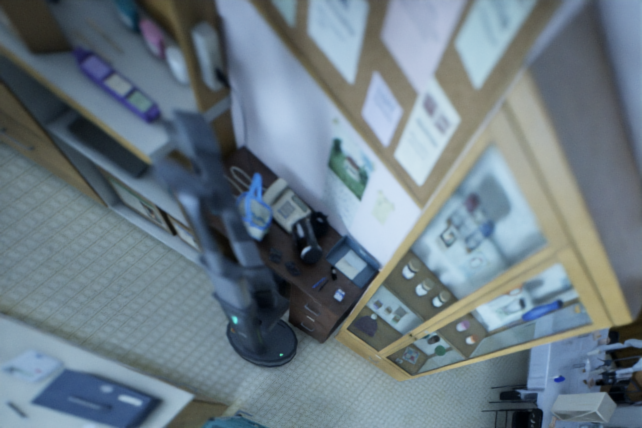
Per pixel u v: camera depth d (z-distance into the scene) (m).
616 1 0.474
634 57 0.519
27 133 1.000
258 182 0.947
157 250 1.494
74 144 0.979
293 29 0.676
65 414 0.822
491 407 3.169
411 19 0.583
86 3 0.714
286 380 1.955
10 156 1.201
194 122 0.588
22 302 1.287
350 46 0.662
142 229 1.450
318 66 0.724
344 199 1.095
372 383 2.315
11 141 1.099
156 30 0.753
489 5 0.526
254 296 1.043
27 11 0.628
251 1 0.658
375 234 1.203
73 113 0.967
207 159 0.648
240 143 1.055
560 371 2.479
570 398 2.402
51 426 0.812
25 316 1.299
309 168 1.032
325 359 2.074
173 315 1.575
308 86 0.784
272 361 1.669
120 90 0.751
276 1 0.642
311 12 0.635
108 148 1.019
